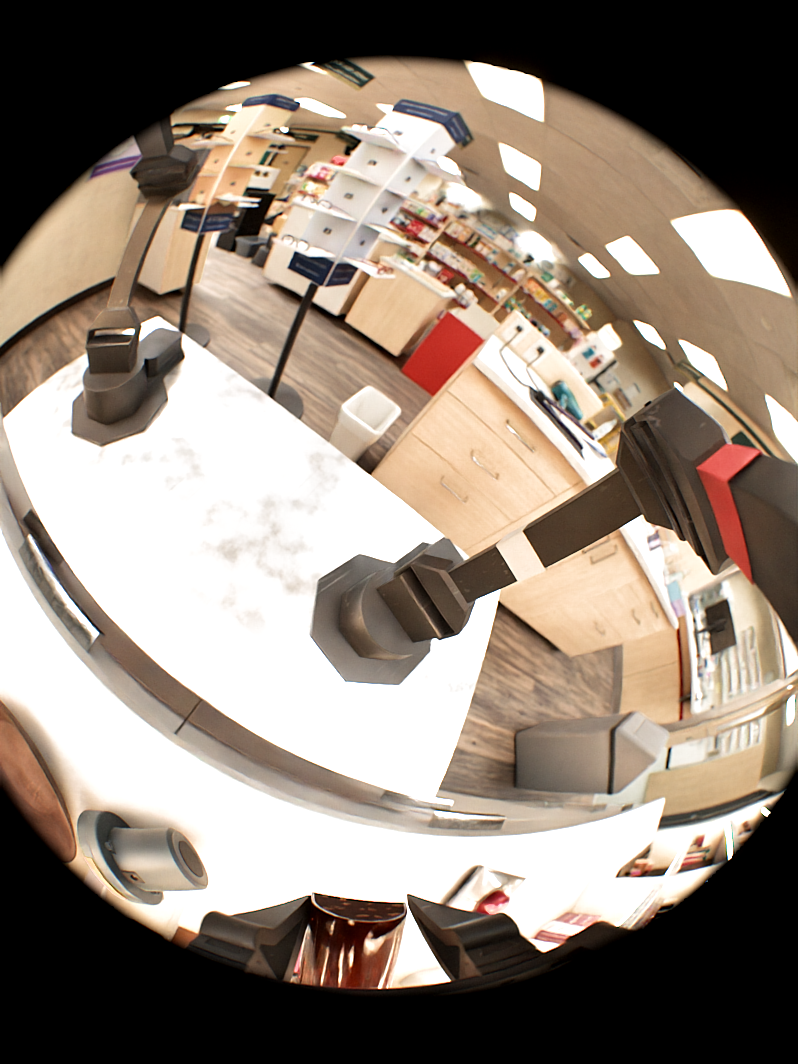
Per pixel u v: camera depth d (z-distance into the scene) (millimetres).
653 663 1859
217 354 1387
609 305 4709
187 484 377
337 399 1731
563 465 887
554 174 1089
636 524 1068
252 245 1949
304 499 479
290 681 346
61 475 246
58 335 697
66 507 243
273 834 145
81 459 276
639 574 1029
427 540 582
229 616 341
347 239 659
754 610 2603
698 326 1500
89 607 373
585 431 851
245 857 116
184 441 398
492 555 271
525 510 1083
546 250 4649
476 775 1105
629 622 1257
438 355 2079
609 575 1113
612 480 185
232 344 1480
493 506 1133
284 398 1472
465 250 2711
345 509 513
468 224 2358
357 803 336
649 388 5321
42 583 179
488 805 703
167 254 937
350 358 2019
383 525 542
